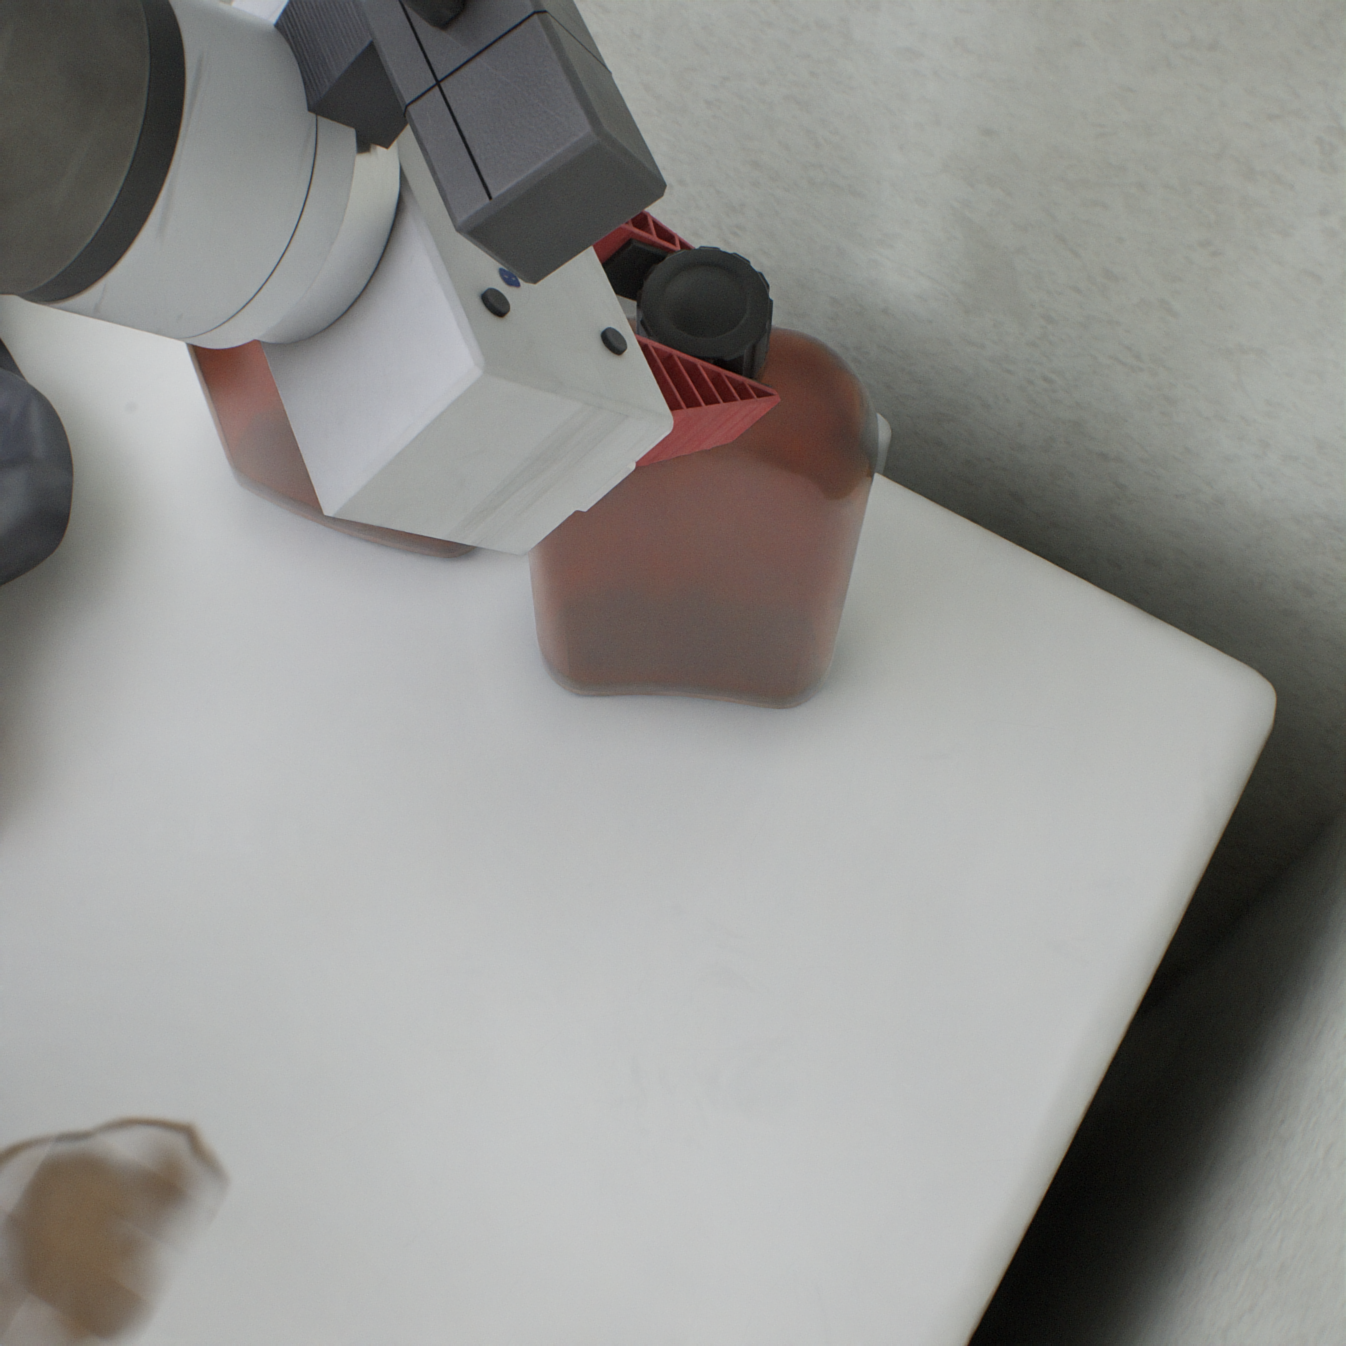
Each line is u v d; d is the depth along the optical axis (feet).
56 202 1.198
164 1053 2.204
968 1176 2.173
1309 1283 1.803
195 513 2.410
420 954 2.244
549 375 1.382
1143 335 2.350
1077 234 2.258
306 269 1.339
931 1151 2.182
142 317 1.324
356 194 1.358
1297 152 1.969
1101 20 1.958
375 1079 2.199
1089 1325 2.867
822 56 2.223
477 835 2.288
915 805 2.306
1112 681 2.357
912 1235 2.152
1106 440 2.570
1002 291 2.420
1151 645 2.372
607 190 1.210
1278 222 2.069
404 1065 2.204
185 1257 2.134
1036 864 2.286
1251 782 3.139
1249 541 2.591
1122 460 2.589
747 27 2.245
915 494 2.447
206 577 2.384
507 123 1.193
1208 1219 2.430
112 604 2.372
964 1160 2.179
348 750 2.318
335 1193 2.159
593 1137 2.182
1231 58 1.910
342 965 2.239
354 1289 2.126
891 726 2.336
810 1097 2.199
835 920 2.262
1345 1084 2.086
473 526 1.485
